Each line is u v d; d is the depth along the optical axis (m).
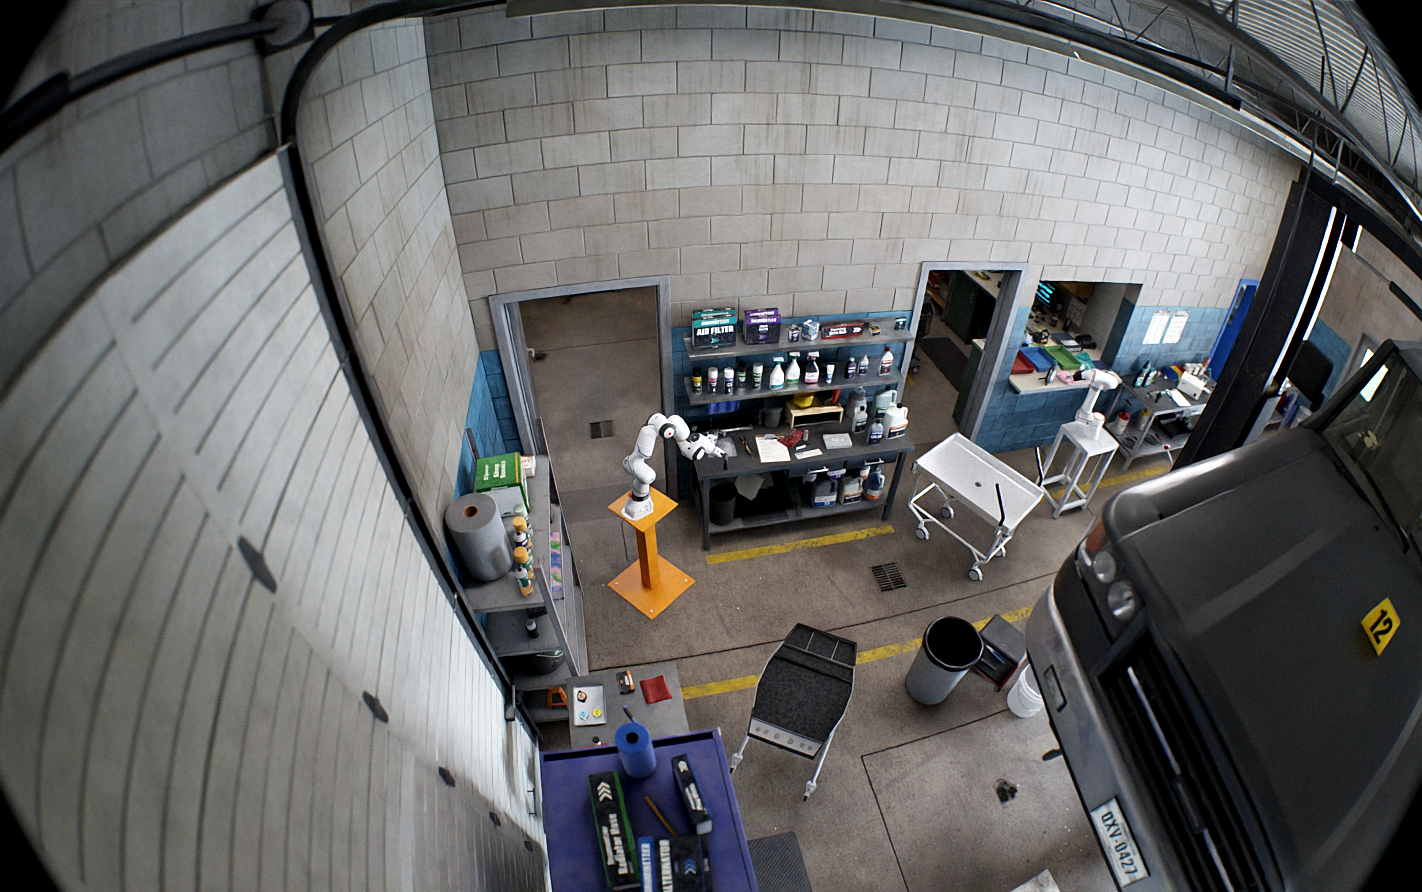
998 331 4.878
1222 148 3.780
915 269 4.239
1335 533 1.285
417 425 2.469
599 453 5.824
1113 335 5.281
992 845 3.013
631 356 7.135
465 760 2.125
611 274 3.829
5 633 0.296
